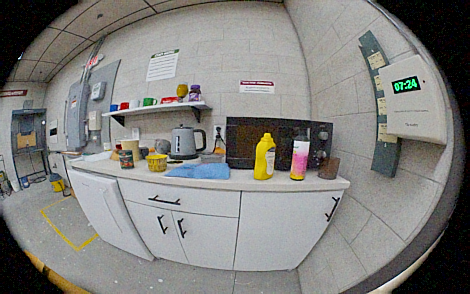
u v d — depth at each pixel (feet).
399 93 0.426
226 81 3.019
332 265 1.079
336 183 1.379
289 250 1.721
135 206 1.857
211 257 1.945
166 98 2.881
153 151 3.385
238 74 2.946
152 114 3.403
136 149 2.300
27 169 3.404
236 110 3.148
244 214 1.632
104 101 3.448
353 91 1.333
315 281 1.130
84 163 1.931
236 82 2.999
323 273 1.123
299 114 2.985
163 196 1.721
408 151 0.586
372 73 0.810
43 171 5.269
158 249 2.104
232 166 2.015
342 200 1.596
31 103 2.807
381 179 0.934
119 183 1.799
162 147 2.855
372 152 1.129
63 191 4.126
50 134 4.491
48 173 5.641
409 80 0.265
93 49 2.927
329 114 2.121
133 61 3.110
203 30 2.683
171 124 3.398
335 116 1.933
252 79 2.938
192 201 1.677
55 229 1.680
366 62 0.789
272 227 1.637
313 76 2.447
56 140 4.404
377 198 0.925
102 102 3.466
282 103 2.983
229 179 1.624
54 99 4.003
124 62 3.141
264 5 2.103
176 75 3.106
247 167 1.994
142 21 2.627
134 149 2.254
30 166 3.795
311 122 1.755
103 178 1.790
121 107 3.017
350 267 0.724
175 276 1.853
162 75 3.134
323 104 2.288
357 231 1.034
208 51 2.865
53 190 4.005
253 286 1.637
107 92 3.369
